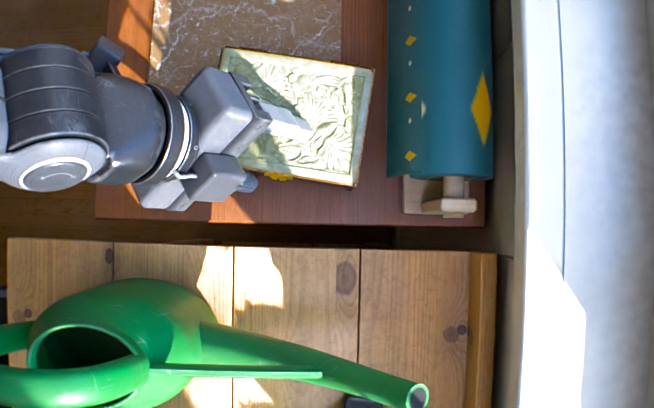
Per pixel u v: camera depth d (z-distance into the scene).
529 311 0.394
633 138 0.399
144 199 0.419
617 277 0.395
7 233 1.412
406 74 0.492
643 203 0.397
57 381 0.336
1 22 1.432
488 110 0.469
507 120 0.537
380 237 1.414
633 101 0.400
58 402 0.335
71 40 1.430
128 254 0.564
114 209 0.566
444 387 0.560
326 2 0.571
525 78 0.401
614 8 0.402
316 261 0.564
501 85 0.555
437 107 0.462
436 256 0.565
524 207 0.400
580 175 0.398
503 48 0.547
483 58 0.466
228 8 0.571
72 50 0.313
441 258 0.565
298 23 0.570
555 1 0.402
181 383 0.446
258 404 0.559
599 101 0.400
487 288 0.519
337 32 0.570
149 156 0.354
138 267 0.564
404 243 1.257
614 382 0.392
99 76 0.350
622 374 0.393
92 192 1.416
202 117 0.390
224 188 0.416
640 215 0.397
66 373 0.341
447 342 0.562
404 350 0.562
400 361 0.561
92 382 0.350
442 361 0.561
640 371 0.393
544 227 0.396
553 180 0.397
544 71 0.400
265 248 0.565
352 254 0.565
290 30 0.570
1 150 0.277
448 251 0.565
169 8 0.571
